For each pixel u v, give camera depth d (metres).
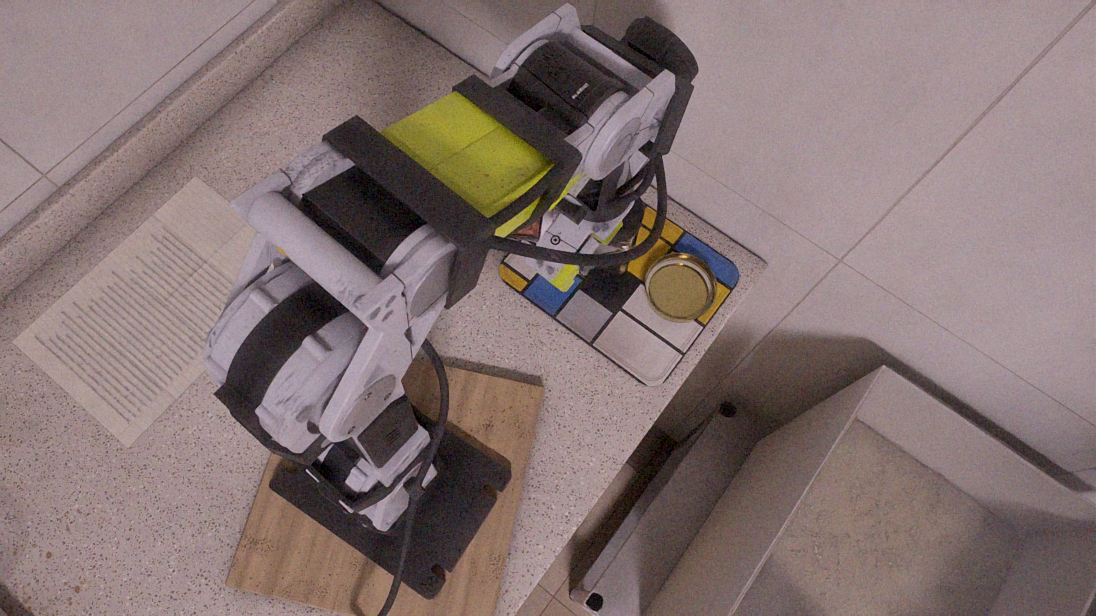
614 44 0.447
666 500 1.050
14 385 0.684
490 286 0.732
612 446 0.677
